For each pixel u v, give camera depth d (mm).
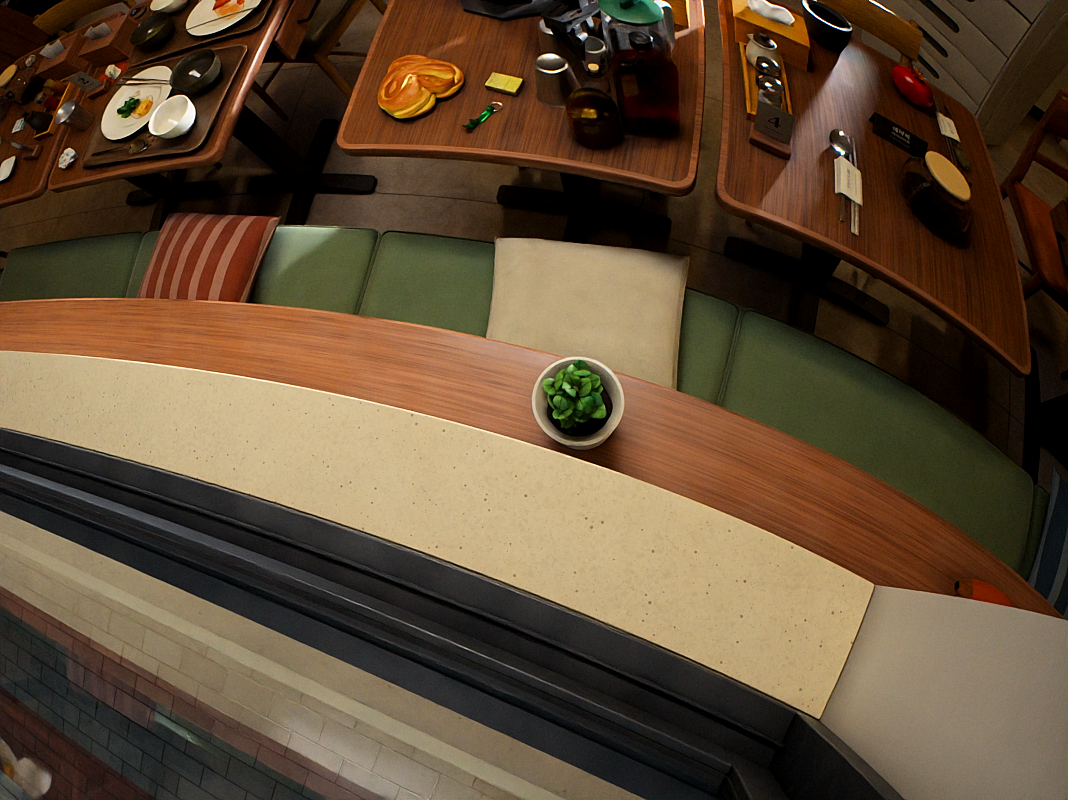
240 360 718
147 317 779
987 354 639
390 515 512
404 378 621
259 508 556
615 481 414
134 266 1342
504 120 622
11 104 1123
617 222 1100
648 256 733
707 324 776
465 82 625
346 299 1088
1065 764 85
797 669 366
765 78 337
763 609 374
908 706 238
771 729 370
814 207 439
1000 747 138
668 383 781
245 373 718
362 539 510
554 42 494
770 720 369
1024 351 280
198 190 1637
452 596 481
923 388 813
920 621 245
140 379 622
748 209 497
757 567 371
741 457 467
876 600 316
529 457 444
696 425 483
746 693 376
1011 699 136
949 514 607
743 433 460
